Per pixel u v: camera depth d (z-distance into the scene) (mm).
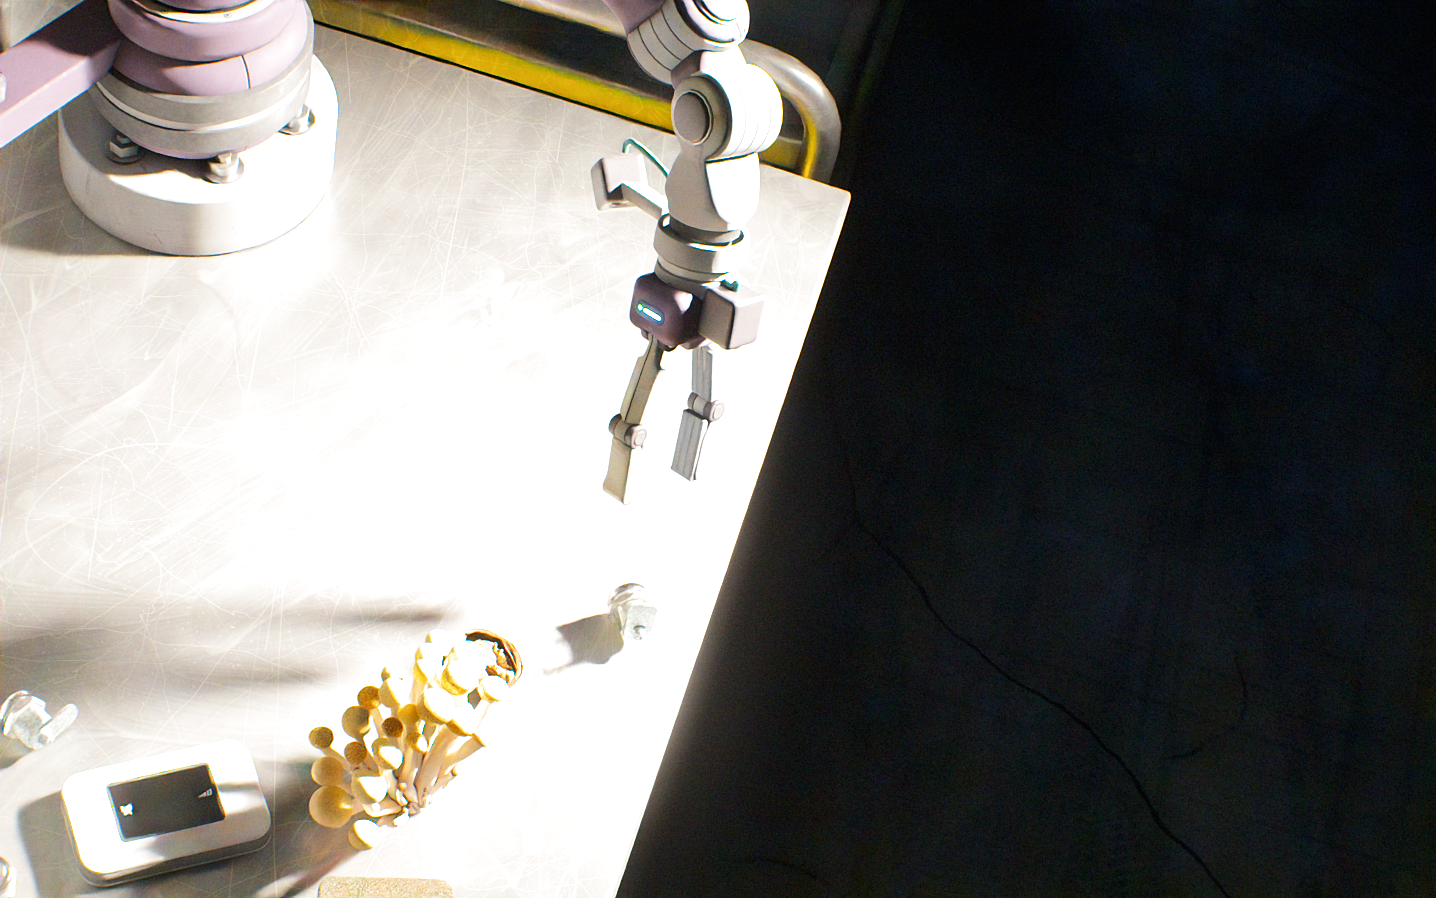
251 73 1277
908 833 2205
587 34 1603
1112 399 2621
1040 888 2191
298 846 1110
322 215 1379
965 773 2261
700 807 2183
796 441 2494
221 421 1266
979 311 2670
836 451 2495
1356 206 2925
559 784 1160
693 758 2216
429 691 1077
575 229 1409
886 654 2336
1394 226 2915
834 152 1531
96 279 1315
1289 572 2504
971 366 2612
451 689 1084
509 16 1600
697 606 1246
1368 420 2678
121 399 1263
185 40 1248
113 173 1306
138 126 1288
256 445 1260
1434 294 2846
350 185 1399
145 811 1087
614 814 1155
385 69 1470
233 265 1340
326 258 1357
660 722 1195
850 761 2246
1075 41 3028
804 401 2533
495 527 1255
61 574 1183
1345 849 2281
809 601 2361
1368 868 2271
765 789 2208
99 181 1309
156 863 1076
